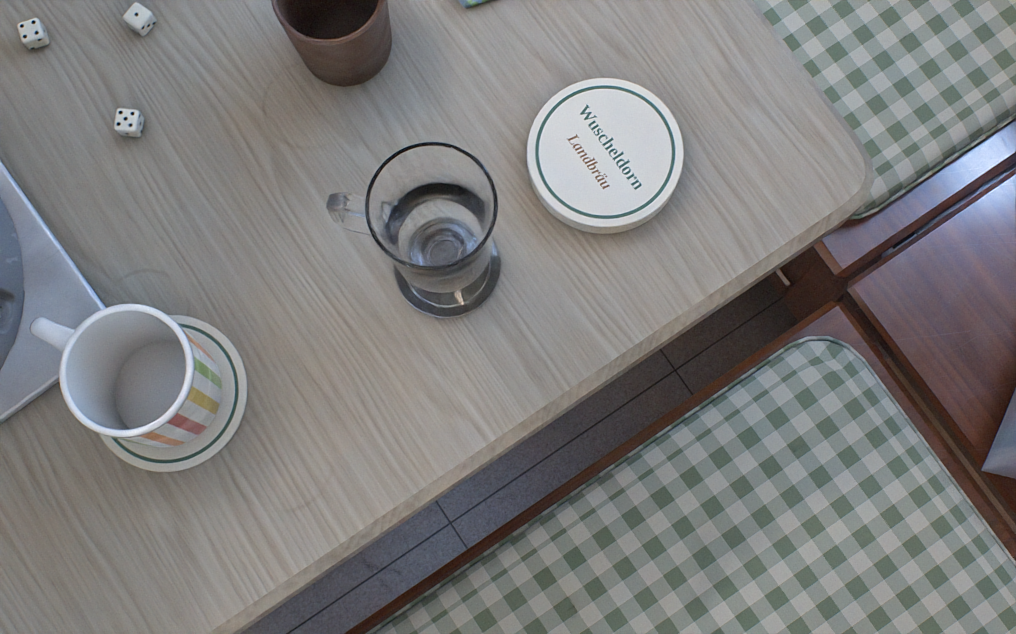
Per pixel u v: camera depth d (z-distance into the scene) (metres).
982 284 1.211
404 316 0.907
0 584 0.878
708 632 1.117
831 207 0.915
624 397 1.656
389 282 0.913
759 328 1.669
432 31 0.949
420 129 0.934
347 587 1.618
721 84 0.935
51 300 0.904
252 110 0.940
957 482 1.176
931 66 1.219
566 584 1.131
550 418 0.901
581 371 0.897
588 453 1.643
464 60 0.944
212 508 0.884
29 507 0.888
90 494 0.888
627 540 1.138
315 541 0.878
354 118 0.937
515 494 1.635
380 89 0.941
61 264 0.909
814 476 1.145
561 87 0.938
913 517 1.138
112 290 0.916
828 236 1.224
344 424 0.893
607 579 1.131
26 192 0.932
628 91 0.918
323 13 0.949
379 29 0.878
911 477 1.145
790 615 1.119
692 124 0.930
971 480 1.179
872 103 1.213
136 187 0.931
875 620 1.118
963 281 1.212
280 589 0.875
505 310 0.906
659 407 1.652
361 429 0.892
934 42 1.223
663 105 0.915
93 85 0.947
